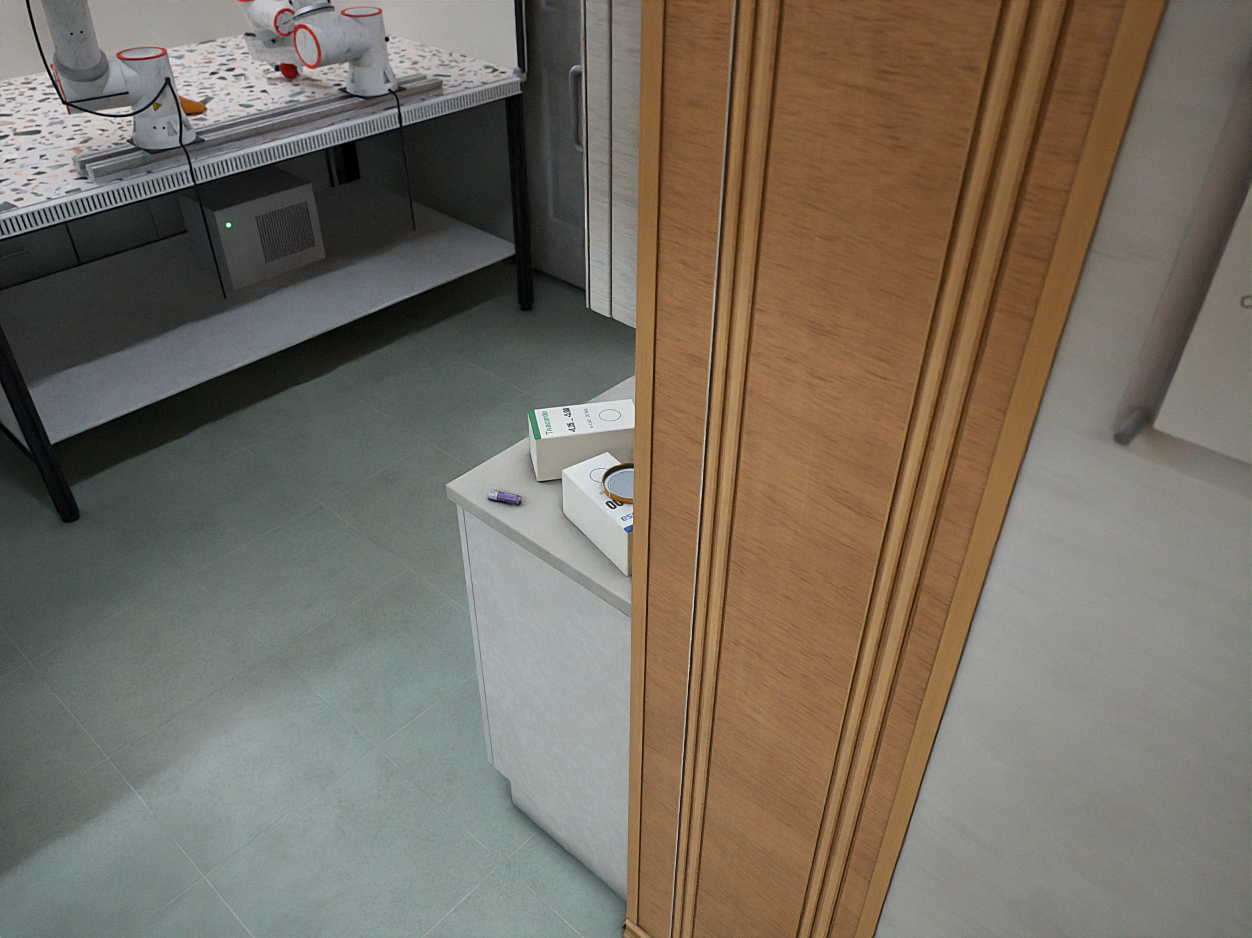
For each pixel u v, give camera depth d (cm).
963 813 102.0
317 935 176.0
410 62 329.0
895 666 99.2
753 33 78.1
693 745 132.5
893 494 89.4
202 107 281.7
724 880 143.4
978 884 105.4
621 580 135.6
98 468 288.1
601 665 147.8
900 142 73.5
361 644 232.7
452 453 295.2
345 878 184.8
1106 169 64.3
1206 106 59.2
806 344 88.3
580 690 156.0
